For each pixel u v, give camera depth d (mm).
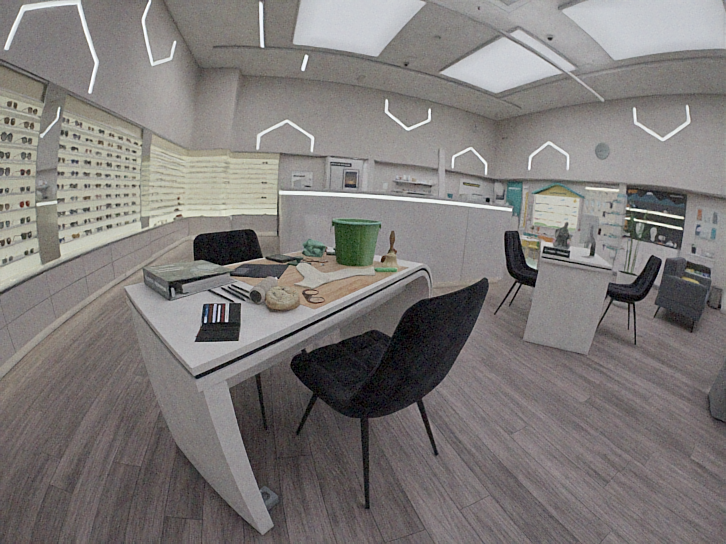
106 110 1865
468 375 1630
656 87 2830
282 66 5146
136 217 3283
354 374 916
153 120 3101
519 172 7314
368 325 1760
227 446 480
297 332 653
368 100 6573
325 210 2710
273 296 684
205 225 5530
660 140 3282
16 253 949
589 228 1872
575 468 802
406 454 1022
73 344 1235
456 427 1183
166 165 4303
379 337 1172
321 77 5867
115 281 2467
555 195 6517
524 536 552
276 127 6022
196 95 4785
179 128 4267
